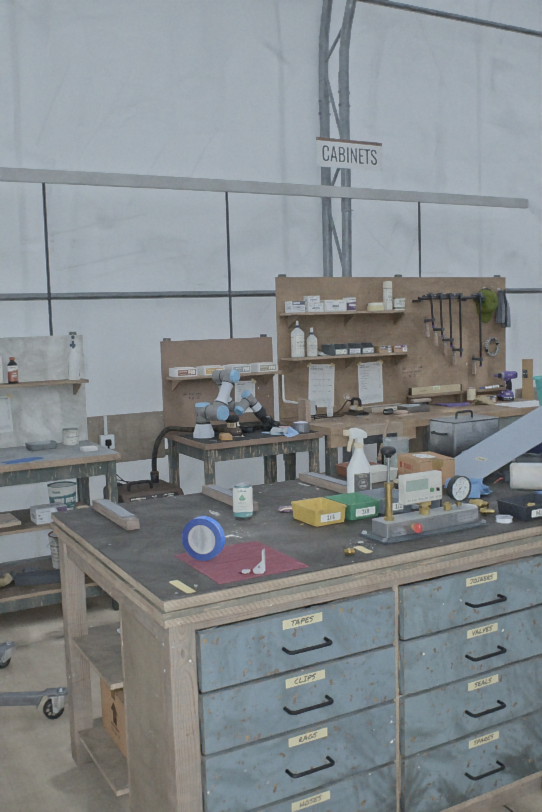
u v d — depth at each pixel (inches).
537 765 103.13
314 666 85.93
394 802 92.27
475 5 255.00
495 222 273.17
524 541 98.81
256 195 230.30
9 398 187.61
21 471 167.20
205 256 224.35
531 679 101.33
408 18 246.65
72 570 113.18
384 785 91.38
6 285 199.94
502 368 258.95
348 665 87.70
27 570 183.76
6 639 163.70
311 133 237.12
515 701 100.29
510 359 280.87
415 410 226.62
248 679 81.92
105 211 210.25
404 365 240.42
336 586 86.46
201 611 78.82
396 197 236.71
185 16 215.59
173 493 190.37
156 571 85.87
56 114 202.54
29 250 201.96
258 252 231.95
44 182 189.74
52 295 200.55
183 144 219.01
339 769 88.20
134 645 94.27
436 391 244.85
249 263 230.83
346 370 230.87
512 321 280.08
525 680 100.84
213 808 81.12
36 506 176.79
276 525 103.70
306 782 86.26
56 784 110.92
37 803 106.48
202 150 221.63
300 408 213.00
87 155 206.97
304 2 229.73
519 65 271.79
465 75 262.26
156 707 89.13
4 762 116.88
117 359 214.82
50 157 202.60
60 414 193.51
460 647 95.22
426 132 256.96
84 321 209.85
